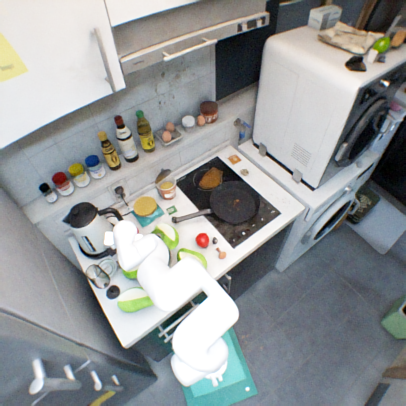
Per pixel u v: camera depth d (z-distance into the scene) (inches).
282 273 78.48
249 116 60.20
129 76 41.59
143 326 39.25
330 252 81.80
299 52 40.07
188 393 61.25
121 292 42.29
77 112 40.03
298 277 77.64
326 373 62.68
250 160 60.54
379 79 37.23
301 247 71.32
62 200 44.38
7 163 37.68
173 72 46.09
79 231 40.23
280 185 56.19
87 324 36.93
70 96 26.00
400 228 85.09
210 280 25.40
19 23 19.76
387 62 38.24
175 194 52.44
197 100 53.65
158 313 40.28
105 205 49.77
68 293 37.36
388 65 37.77
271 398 60.25
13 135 24.52
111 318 40.00
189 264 25.91
